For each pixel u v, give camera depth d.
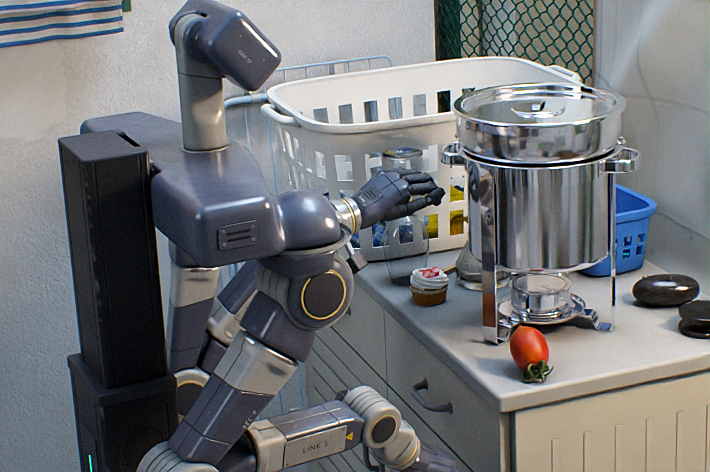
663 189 2.824
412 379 2.604
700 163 2.691
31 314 3.414
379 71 3.080
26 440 3.489
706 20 2.593
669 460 2.385
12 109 3.277
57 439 3.514
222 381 1.970
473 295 2.623
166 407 2.109
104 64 3.321
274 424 2.043
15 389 3.447
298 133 2.808
